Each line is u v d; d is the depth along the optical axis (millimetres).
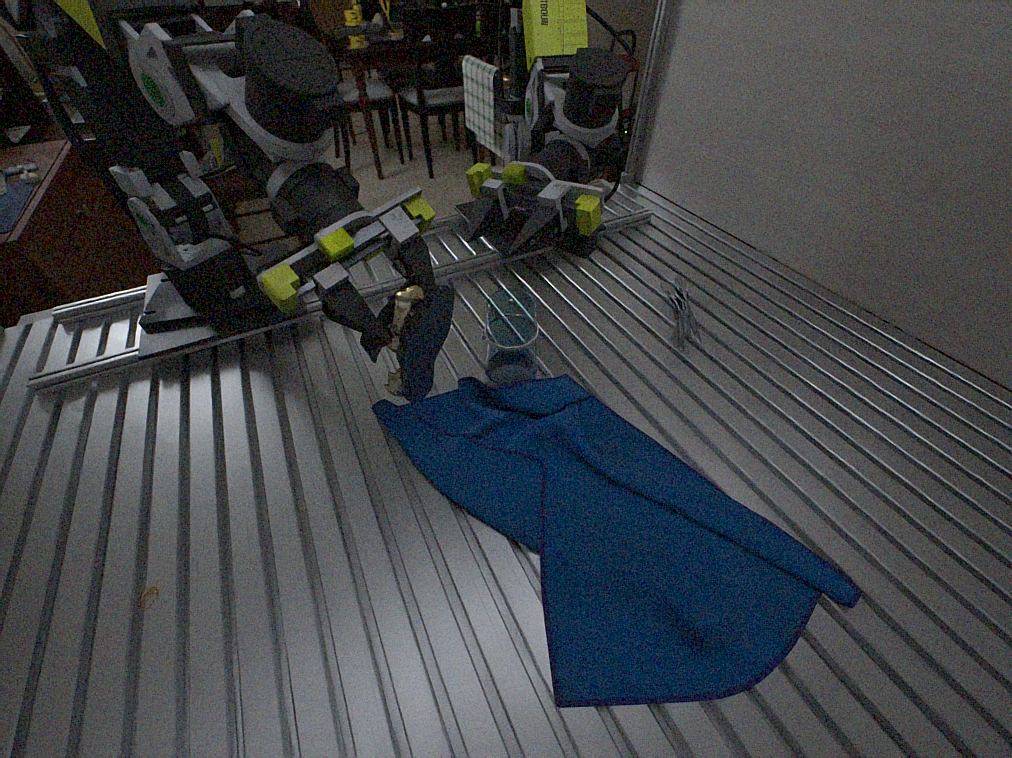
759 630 334
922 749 286
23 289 945
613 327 590
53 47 371
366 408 495
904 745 292
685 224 791
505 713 308
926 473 435
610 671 317
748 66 642
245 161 334
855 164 564
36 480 439
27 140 1376
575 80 402
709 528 386
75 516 407
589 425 473
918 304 555
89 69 393
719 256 713
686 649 325
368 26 2928
